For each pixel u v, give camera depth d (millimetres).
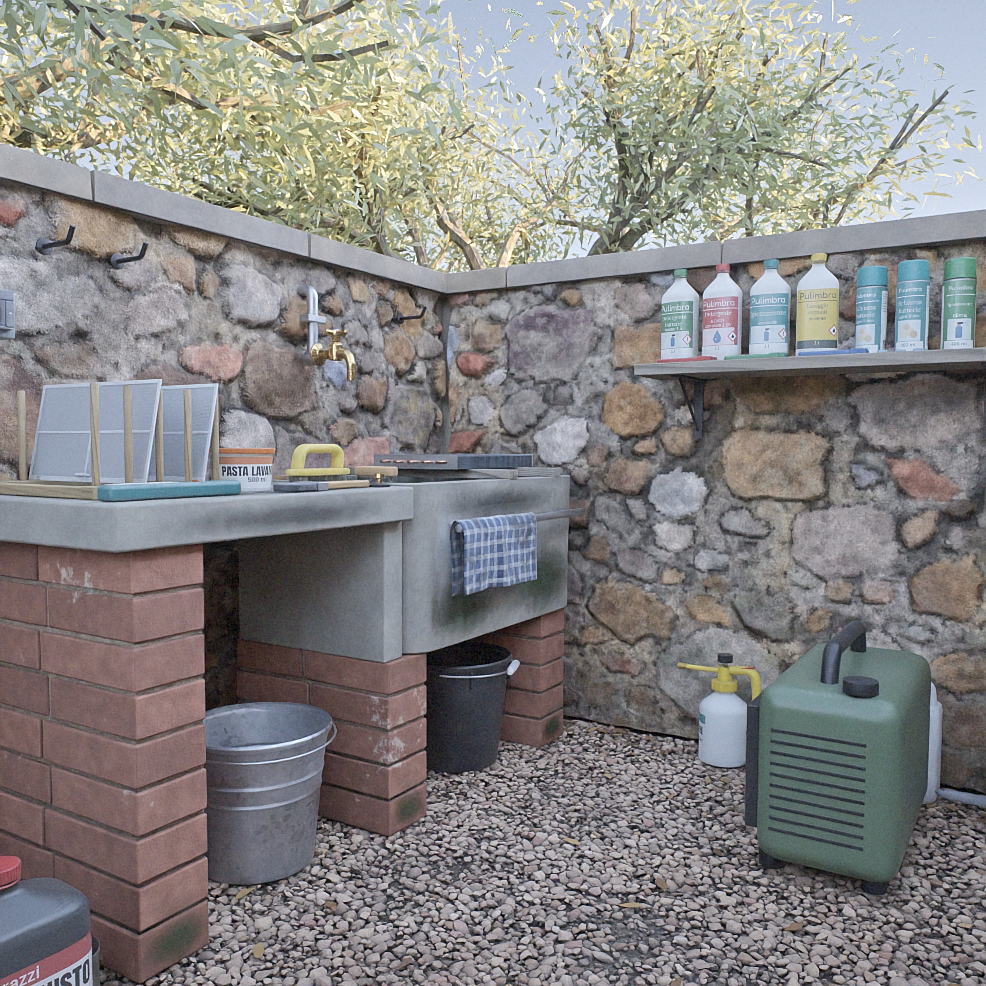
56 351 1659
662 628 2400
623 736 2410
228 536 1361
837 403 2140
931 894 1558
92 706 1308
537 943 1390
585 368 2487
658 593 2411
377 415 2493
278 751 1537
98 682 1294
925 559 2059
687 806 1934
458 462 2084
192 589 1339
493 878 1605
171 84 4454
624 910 1499
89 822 1332
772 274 2102
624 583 2448
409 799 1814
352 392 2383
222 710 1758
